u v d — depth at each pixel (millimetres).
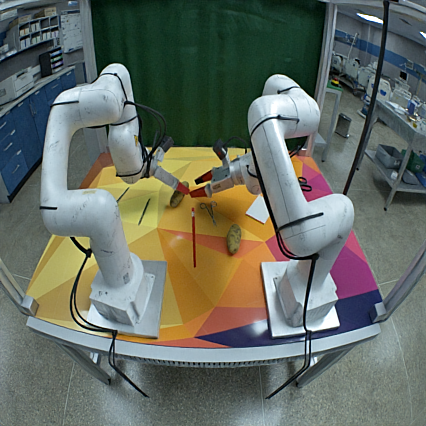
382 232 1769
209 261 653
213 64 915
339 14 6003
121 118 512
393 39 4732
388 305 468
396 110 1764
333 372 998
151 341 481
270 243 702
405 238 1697
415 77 4159
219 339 492
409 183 1897
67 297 537
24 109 2019
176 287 589
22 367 880
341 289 572
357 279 591
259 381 1017
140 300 495
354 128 3658
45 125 2514
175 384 1007
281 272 604
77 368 989
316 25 783
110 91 387
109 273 439
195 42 864
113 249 410
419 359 859
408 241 1666
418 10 231
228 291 584
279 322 501
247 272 627
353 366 996
